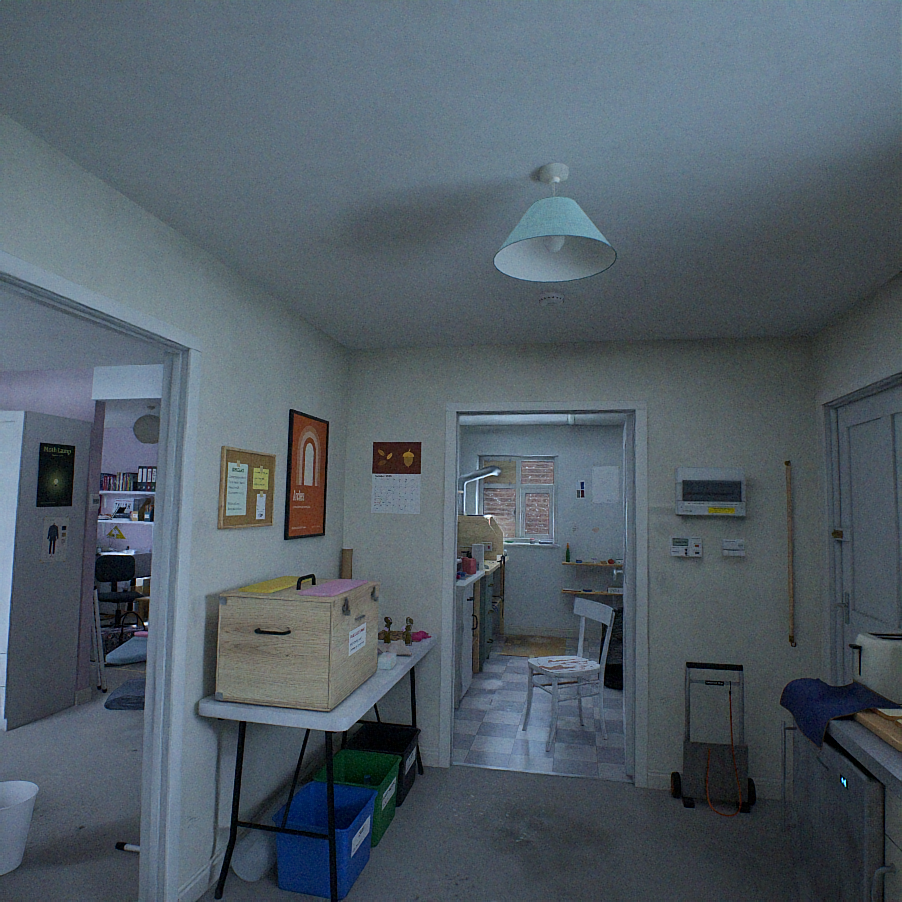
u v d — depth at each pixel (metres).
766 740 3.086
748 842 2.635
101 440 4.459
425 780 3.230
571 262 1.781
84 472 4.305
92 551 4.369
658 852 2.562
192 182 1.779
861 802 1.415
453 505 3.521
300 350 3.086
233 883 2.287
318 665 2.141
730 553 3.175
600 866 2.458
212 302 2.331
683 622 3.224
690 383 3.328
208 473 2.311
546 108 1.414
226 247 2.250
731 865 2.460
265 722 2.119
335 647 2.169
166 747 2.070
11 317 3.169
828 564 2.993
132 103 1.411
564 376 3.473
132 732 3.753
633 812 2.911
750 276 2.417
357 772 2.919
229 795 2.431
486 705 4.477
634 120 1.449
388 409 3.669
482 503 7.393
